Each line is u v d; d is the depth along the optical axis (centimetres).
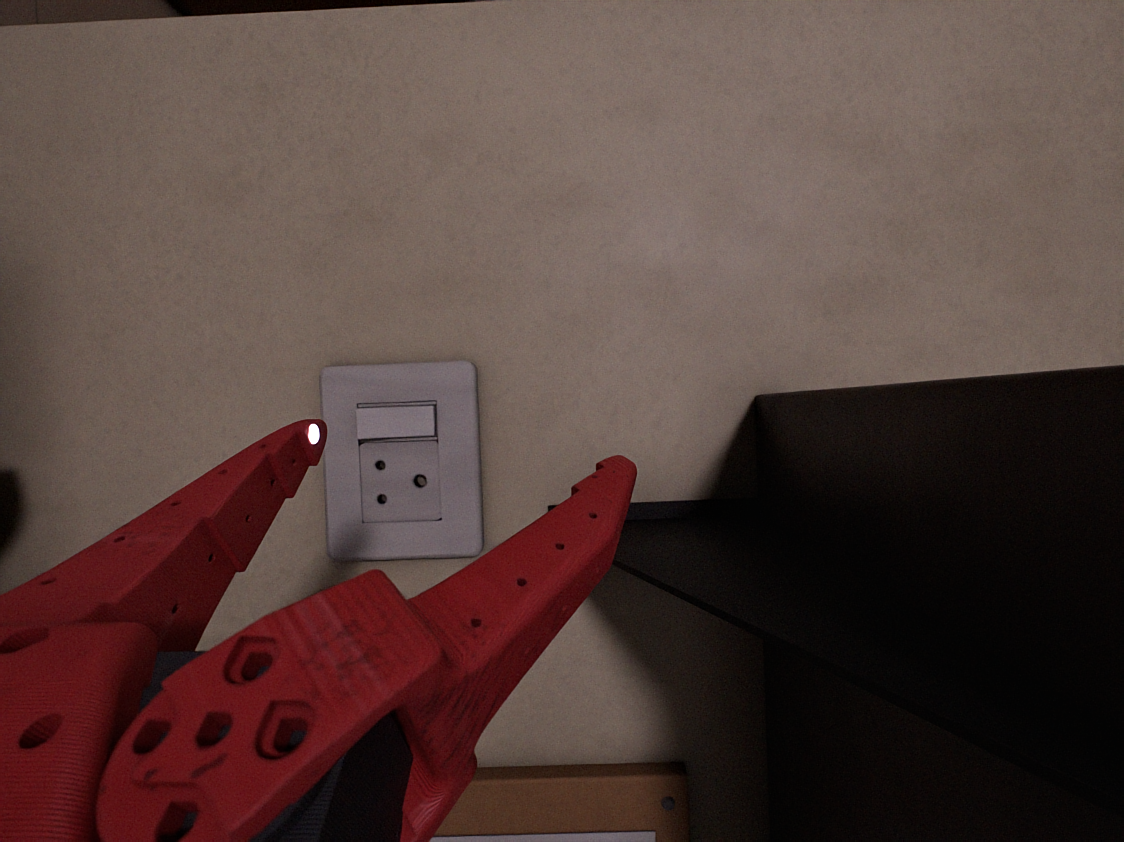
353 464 26.8
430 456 26.8
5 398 27.8
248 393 27.6
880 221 27.0
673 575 18.0
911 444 14.4
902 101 26.9
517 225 27.3
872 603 14.9
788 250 27.1
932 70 26.8
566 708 27.6
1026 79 26.8
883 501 15.8
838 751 19.3
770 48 26.9
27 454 27.8
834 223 27.0
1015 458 10.9
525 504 27.5
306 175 27.4
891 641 12.5
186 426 27.7
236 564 9.9
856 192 27.0
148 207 27.5
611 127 27.1
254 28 27.3
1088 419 9.3
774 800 26.4
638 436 27.3
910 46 26.8
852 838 18.5
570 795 26.5
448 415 26.7
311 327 27.5
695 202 27.1
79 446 27.8
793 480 22.5
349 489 26.8
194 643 8.8
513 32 27.1
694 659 27.4
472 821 26.6
